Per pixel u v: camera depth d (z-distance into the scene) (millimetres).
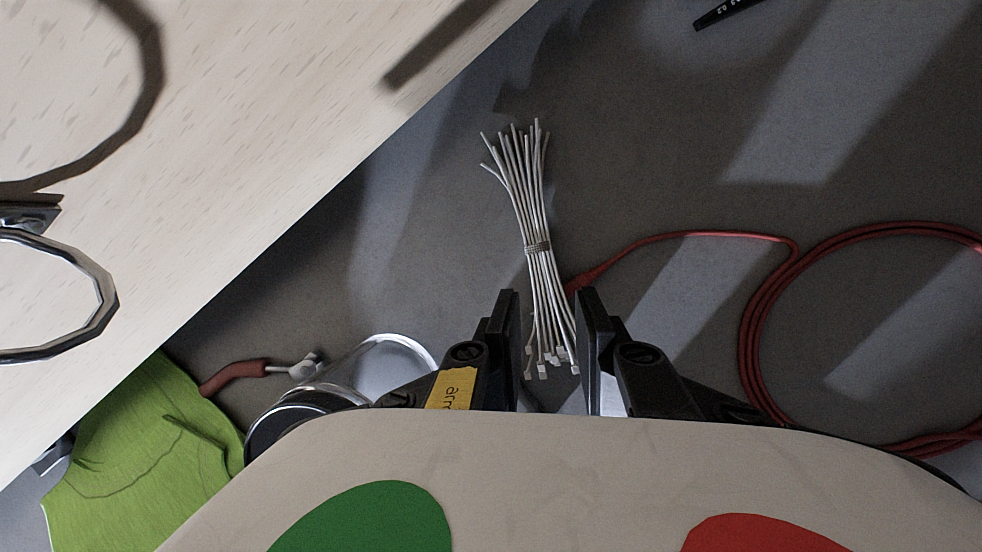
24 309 108
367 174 207
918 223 161
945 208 162
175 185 103
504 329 91
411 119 197
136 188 95
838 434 187
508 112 187
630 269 191
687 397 59
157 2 62
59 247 82
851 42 157
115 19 61
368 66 111
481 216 200
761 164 171
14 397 151
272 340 240
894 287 171
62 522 265
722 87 168
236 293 238
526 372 198
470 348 86
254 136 106
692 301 188
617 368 72
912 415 179
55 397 176
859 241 167
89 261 85
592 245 192
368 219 212
